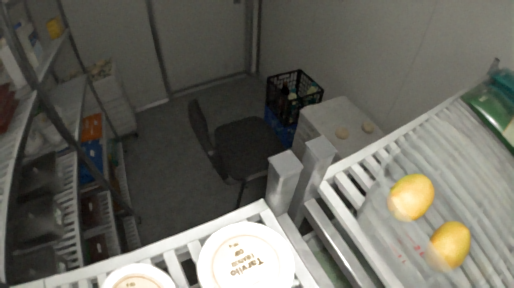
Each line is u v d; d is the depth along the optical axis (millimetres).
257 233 205
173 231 1597
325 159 242
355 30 1341
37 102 623
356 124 1412
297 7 1754
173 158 2030
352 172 332
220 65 2688
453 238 194
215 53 2536
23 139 491
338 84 1701
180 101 2538
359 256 606
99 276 209
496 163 340
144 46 1974
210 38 2367
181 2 1920
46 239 584
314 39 1743
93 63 1740
